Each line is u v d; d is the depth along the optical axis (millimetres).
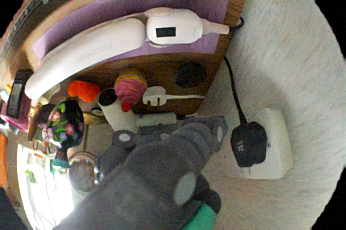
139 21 95
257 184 129
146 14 87
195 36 103
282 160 72
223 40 150
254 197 125
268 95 122
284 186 71
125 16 97
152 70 211
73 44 80
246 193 151
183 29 100
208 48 164
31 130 108
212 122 60
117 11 96
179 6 101
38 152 327
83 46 84
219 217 230
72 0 53
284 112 94
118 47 102
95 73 193
